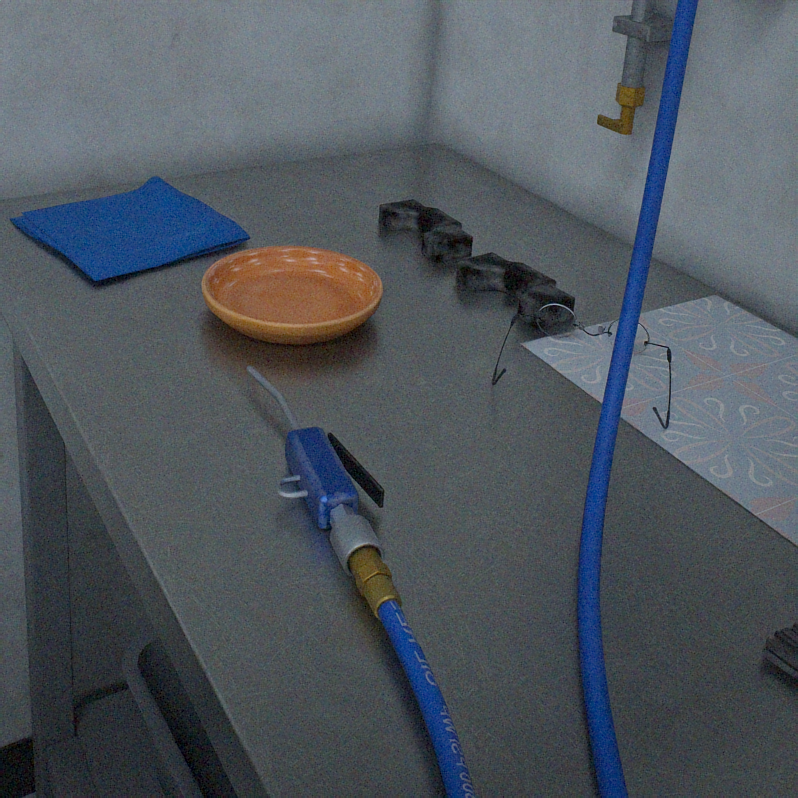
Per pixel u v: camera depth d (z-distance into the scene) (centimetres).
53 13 113.5
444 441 74.3
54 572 122.6
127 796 123.6
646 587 61.2
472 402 79.4
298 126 132.9
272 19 126.6
